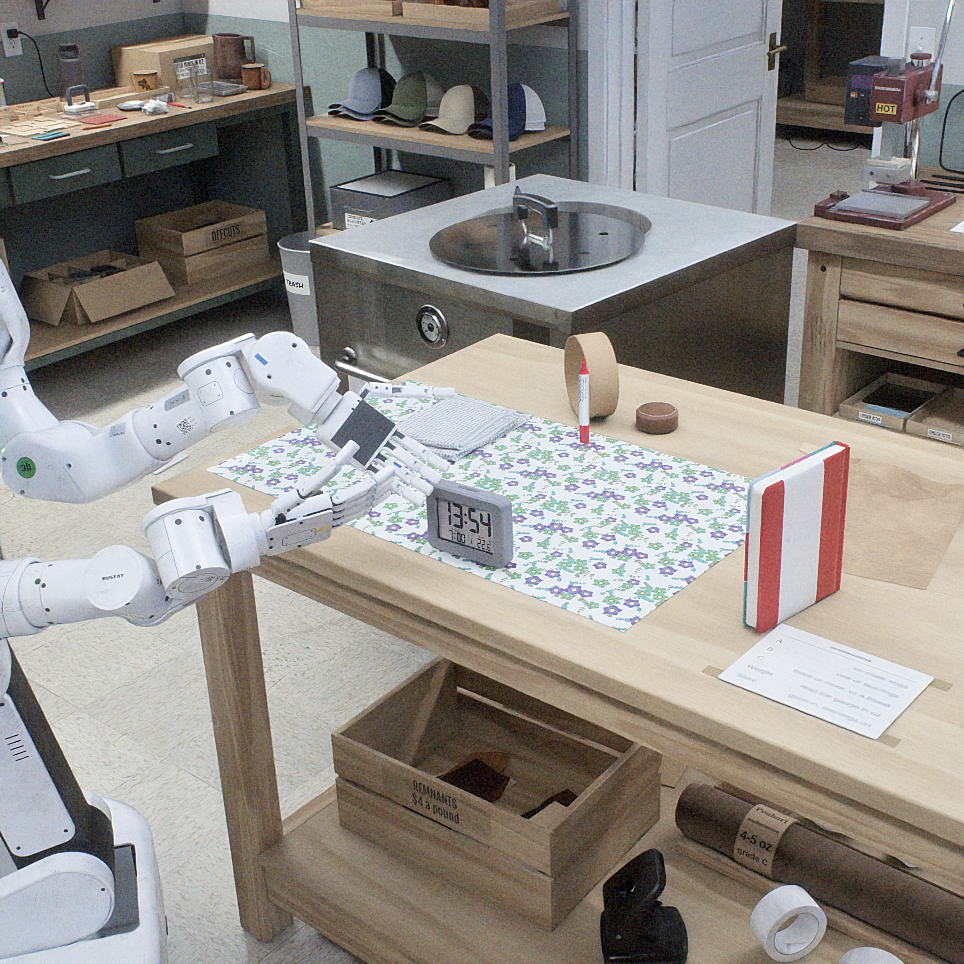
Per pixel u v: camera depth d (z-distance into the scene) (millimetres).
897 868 2267
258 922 2536
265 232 5563
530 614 1812
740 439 2280
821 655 1698
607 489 2128
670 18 4559
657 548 1956
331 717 3171
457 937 2269
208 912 2626
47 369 5229
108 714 3213
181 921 2607
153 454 1885
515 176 4819
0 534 4038
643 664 1699
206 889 2682
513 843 2248
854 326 3433
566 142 4599
